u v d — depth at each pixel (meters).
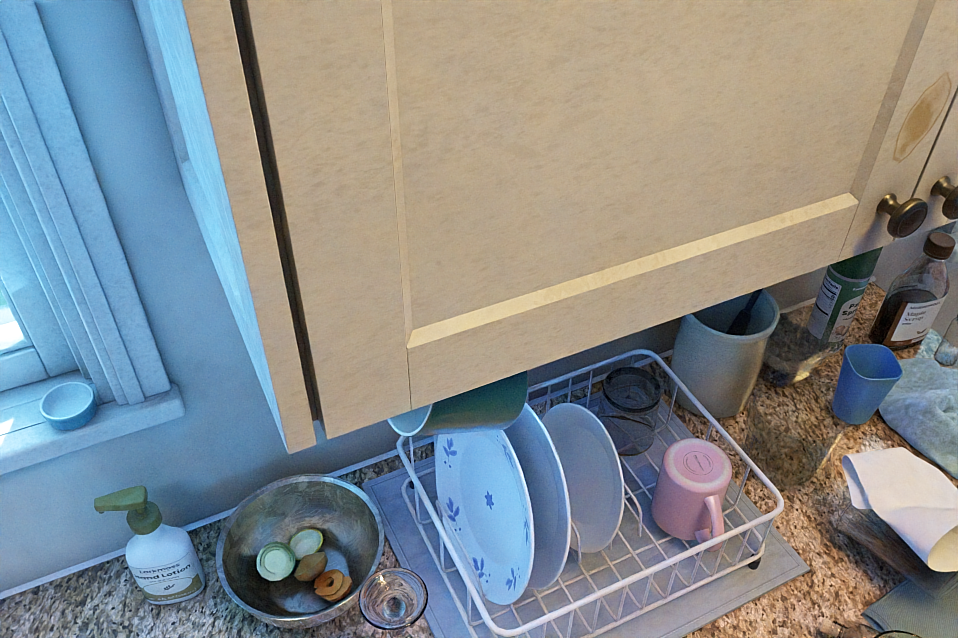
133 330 0.789
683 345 1.099
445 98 0.418
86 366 0.809
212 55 0.348
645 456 1.089
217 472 0.978
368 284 0.463
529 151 0.463
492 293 0.521
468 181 0.457
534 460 0.877
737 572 0.967
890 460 0.956
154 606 0.939
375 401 0.526
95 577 0.965
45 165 0.654
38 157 0.648
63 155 0.659
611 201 0.516
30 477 0.862
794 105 0.534
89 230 0.707
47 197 0.670
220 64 0.351
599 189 0.505
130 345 0.798
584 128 0.470
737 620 0.931
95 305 0.750
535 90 0.439
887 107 0.572
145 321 0.789
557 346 0.572
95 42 0.631
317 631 0.919
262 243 0.416
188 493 0.979
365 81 0.385
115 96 0.662
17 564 0.930
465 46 0.404
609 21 0.432
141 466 0.920
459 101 0.422
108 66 0.646
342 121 0.393
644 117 0.484
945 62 0.564
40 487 0.876
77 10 0.612
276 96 0.371
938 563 0.889
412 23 0.385
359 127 0.399
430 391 0.543
